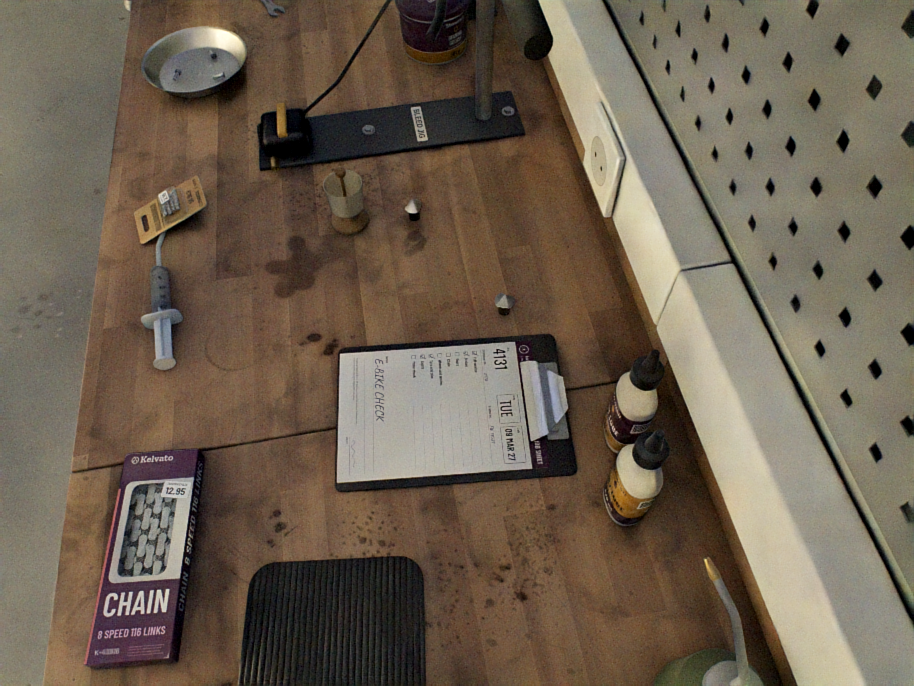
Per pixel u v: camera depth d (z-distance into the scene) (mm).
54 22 2641
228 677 598
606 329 782
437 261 839
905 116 364
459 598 630
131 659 587
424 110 977
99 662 587
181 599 621
